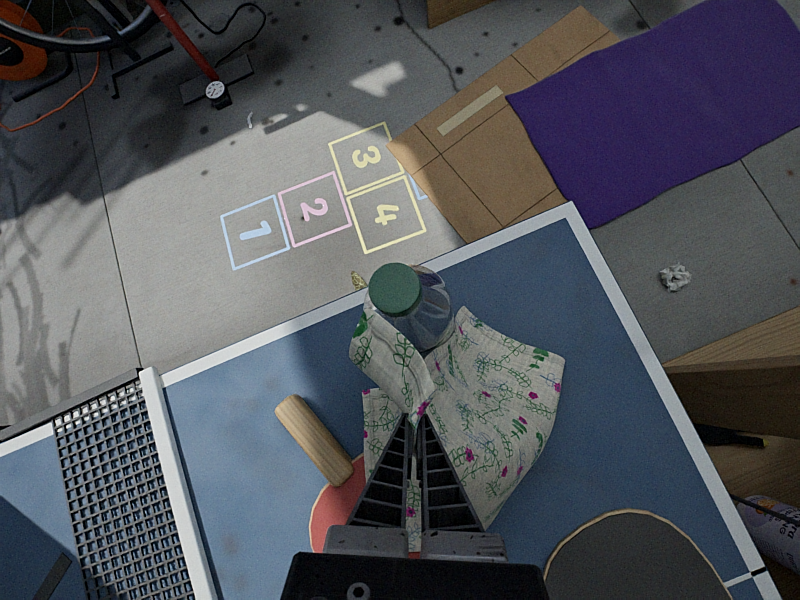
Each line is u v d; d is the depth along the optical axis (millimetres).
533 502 387
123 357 1313
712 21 1264
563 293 422
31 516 452
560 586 361
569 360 408
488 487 273
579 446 391
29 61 1519
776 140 1169
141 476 443
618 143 1220
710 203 1159
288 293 1279
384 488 159
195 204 1391
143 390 453
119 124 1508
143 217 1410
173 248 1368
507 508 389
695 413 651
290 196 1347
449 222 1250
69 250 1426
